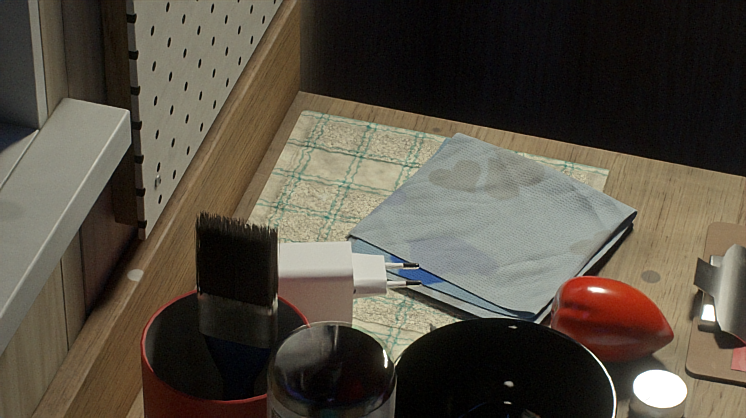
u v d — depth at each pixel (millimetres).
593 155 1554
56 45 1137
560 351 1265
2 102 1133
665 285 1446
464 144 1533
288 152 1541
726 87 2165
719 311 1406
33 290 1061
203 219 1179
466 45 2224
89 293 1277
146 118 1237
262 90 1498
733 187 1530
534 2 2166
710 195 1522
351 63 1857
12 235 1070
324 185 1513
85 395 1244
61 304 1231
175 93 1283
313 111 1580
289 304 1244
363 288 1356
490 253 1447
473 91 2259
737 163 2221
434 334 1259
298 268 1348
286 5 1536
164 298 1364
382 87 2010
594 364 1243
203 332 1228
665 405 1334
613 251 1472
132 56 1196
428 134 1562
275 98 1539
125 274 1306
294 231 1473
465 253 1447
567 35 2180
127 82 1216
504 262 1441
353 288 1353
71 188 1100
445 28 2218
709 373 1376
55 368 1244
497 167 1516
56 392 1226
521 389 1290
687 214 1505
